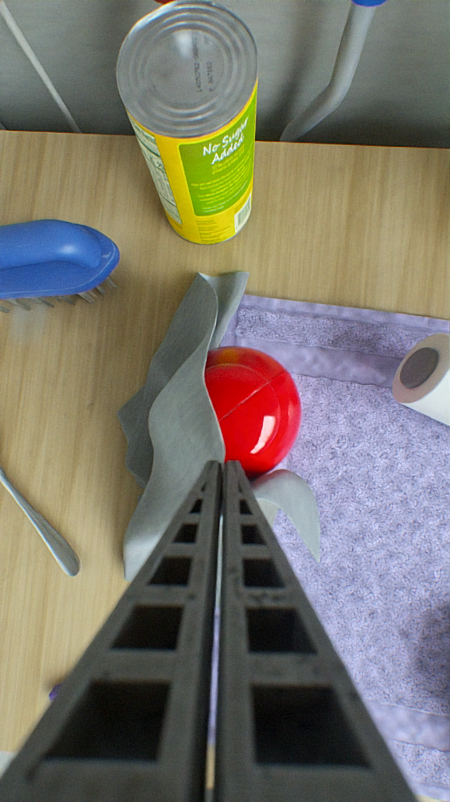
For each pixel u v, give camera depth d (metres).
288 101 0.284
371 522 0.237
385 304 0.247
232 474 0.092
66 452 0.257
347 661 0.234
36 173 0.269
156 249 0.260
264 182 0.257
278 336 0.247
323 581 0.237
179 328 0.242
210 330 0.164
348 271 0.250
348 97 0.276
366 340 0.243
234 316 0.250
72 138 0.269
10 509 0.258
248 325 0.249
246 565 0.058
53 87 0.263
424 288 0.246
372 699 0.232
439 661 0.230
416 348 0.214
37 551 0.255
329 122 0.300
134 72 0.160
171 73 0.159
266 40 0.240
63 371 0.260
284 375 0.149
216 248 0.257
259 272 0.254
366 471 0.239
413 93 0.267
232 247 0.256
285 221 0.255
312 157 0.256
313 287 0.251
